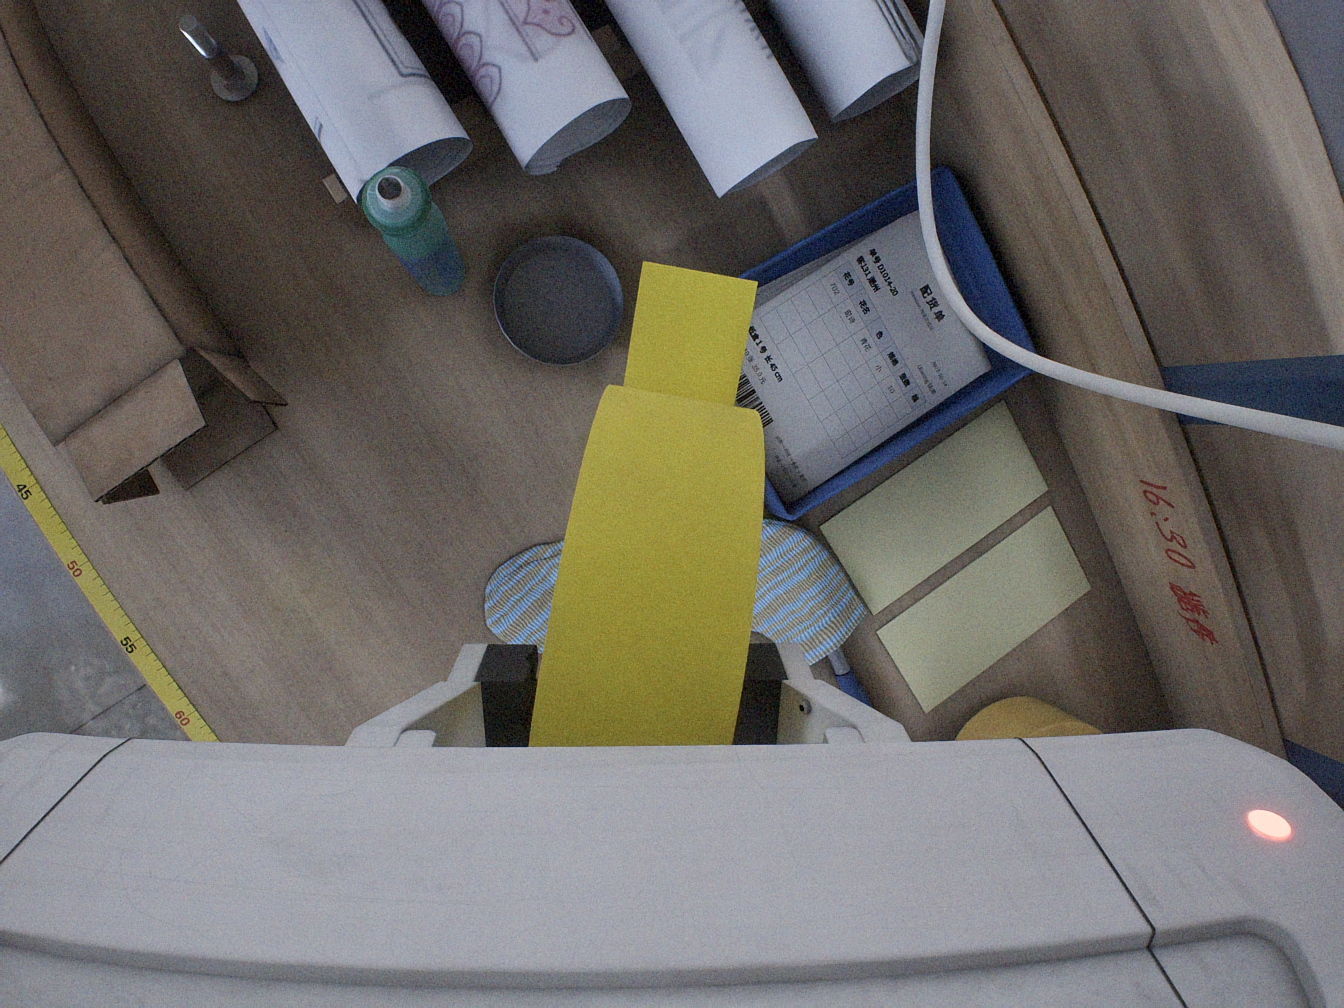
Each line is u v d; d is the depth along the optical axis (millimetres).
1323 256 489
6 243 278
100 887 74
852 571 449
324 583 395
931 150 418
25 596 1067
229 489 379
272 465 381
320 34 287
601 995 70
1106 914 76
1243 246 473
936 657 468
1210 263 470
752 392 416
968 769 100
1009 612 473
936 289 427
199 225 358
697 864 83
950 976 72
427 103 307
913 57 336
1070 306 389
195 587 382
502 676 137
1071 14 428
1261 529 508
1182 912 75
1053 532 471
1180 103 450
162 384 297
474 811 90
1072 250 364
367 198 254
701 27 317
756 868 83
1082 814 91
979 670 475
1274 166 471
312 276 372
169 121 347
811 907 78
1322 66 342
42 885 72
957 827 89
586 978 70
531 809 91
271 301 370
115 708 1117
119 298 291
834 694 133
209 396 368
